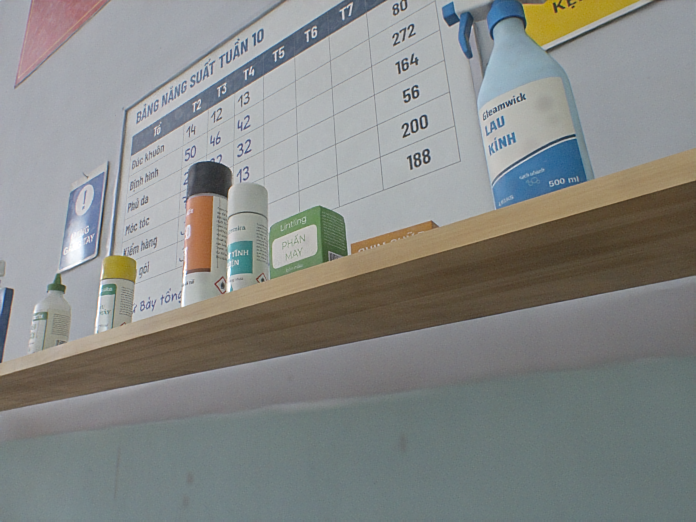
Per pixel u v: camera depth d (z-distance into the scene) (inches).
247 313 20.40
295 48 40.34
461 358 26.24
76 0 73.39
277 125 39.30
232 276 23.37
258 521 31.34
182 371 33.38
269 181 38.22
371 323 23.43
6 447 52.94
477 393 25.31
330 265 17.44
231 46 45.93
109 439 42.60
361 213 32.19
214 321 21.31
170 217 44.93
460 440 25.23
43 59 75.54
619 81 24.97
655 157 23.17
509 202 15.98
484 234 14.36
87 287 51.18
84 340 25.87
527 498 22.81
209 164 27.90
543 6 28.16
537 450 23.06
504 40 18.01
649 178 12.20
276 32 42.39
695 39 23.40
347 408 29.56
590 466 21.68
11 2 94.64
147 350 26.19
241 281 23.12
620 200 12.47
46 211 61.75
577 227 13.89
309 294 18.40
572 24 26.87
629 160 23.79
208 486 34.57
